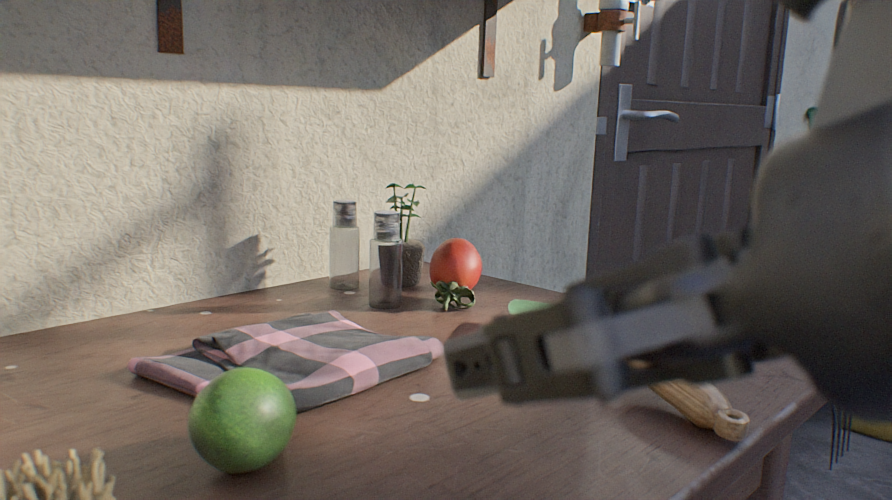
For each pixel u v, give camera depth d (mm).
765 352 218
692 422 524
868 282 154
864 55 173
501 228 1180
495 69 1109
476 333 260
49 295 691
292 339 619
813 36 2101
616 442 489
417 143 1013
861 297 156
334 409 526
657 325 180
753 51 1854
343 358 565
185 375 550
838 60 177
